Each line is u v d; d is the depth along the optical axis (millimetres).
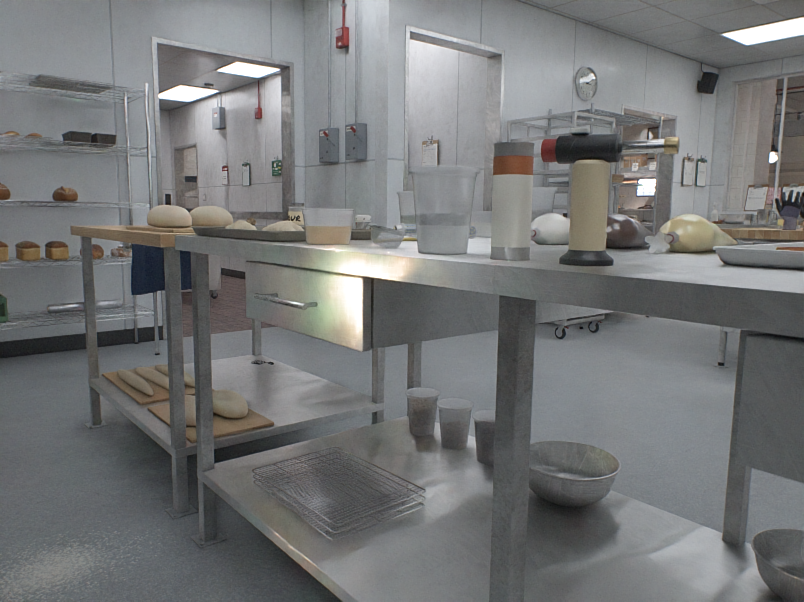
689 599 1239
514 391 871
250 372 2957
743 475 1417
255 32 4970
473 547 1423
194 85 8793
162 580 1659
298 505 1617
